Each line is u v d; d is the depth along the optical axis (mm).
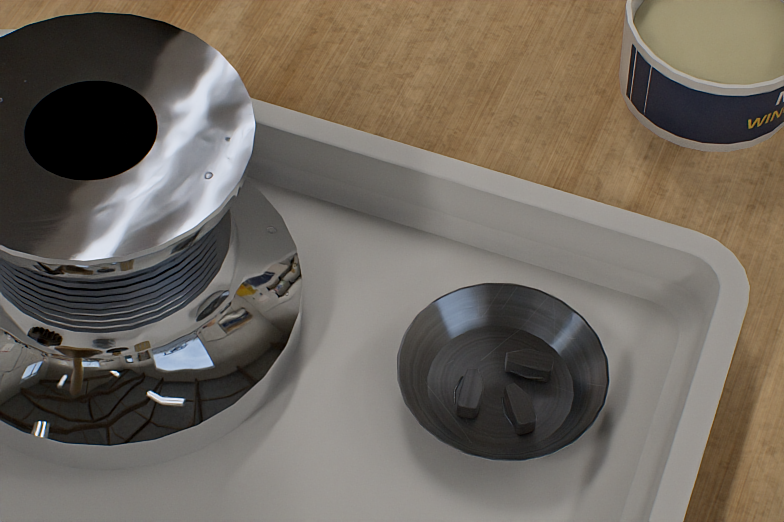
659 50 779
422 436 689
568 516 670
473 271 738
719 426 701
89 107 655
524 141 787
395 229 750
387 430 690
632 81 785
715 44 783
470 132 789
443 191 740
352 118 791
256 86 801
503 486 677
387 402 698
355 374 705
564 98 803
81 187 614
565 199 729
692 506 679
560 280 737
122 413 662
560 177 775
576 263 739
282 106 794
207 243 646
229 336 678
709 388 676
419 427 692
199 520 664
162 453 673
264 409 694
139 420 663
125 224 605
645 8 795
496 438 686
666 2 797
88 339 654
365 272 736
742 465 691
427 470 680
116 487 671
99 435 661
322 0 835
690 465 656
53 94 642
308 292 729
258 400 690
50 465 676
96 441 661
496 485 677
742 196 772
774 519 677
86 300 633
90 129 665
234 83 646
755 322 732
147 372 664
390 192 750
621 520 670
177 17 825
